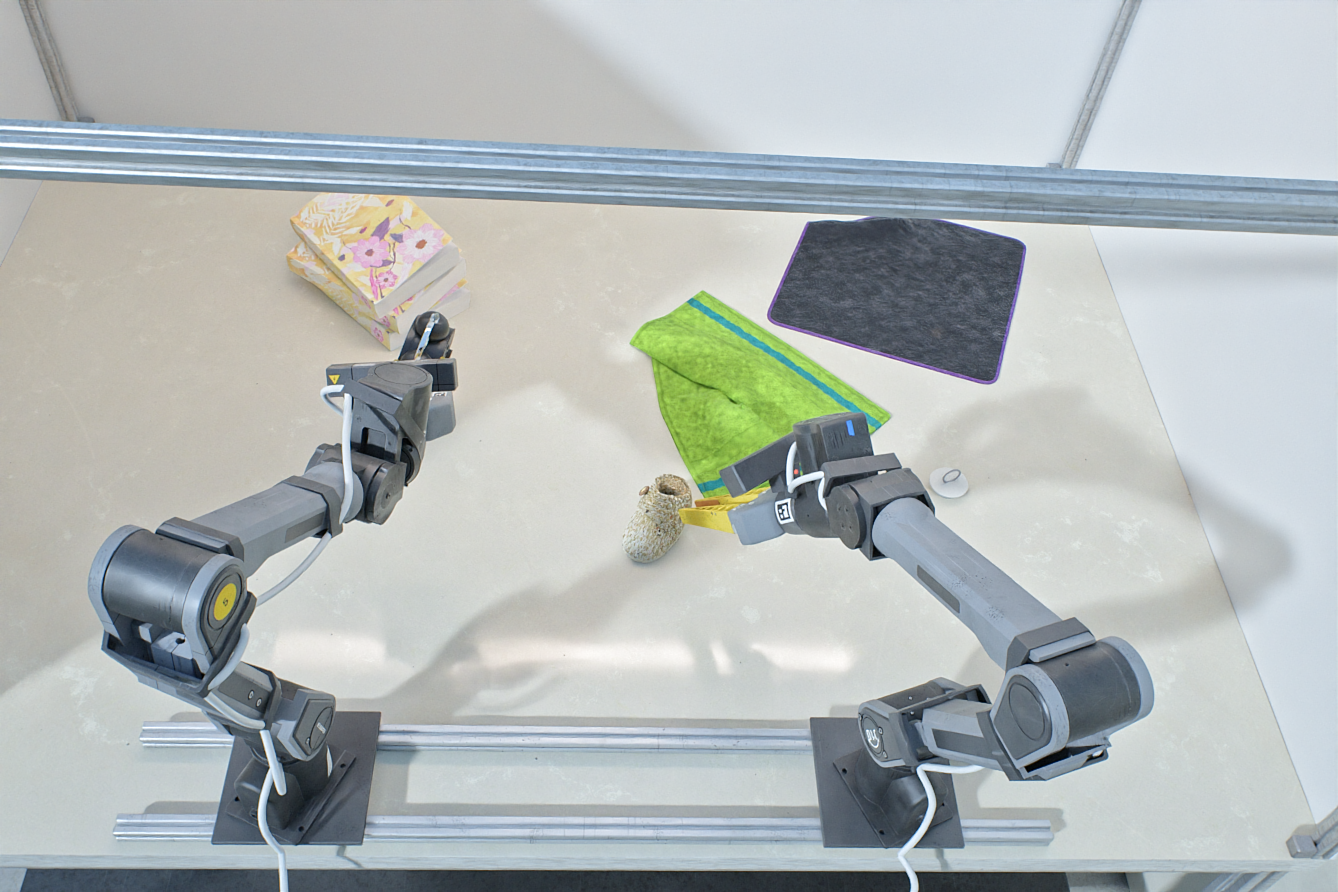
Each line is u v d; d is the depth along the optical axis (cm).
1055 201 58.1
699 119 186.5
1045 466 154.7
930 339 167.9
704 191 57.6
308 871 177.5
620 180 56.5
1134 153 172.1
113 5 169.8
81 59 176.1
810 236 179.7
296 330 160.4
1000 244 182.4
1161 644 138.6
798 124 187.7
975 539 146.3
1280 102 136.0
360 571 136.9
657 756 125.1
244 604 86.9
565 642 133.0
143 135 55.4
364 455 109.7
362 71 178.7
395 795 120.3
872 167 57.9
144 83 179.4
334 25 173.0
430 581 136.8
